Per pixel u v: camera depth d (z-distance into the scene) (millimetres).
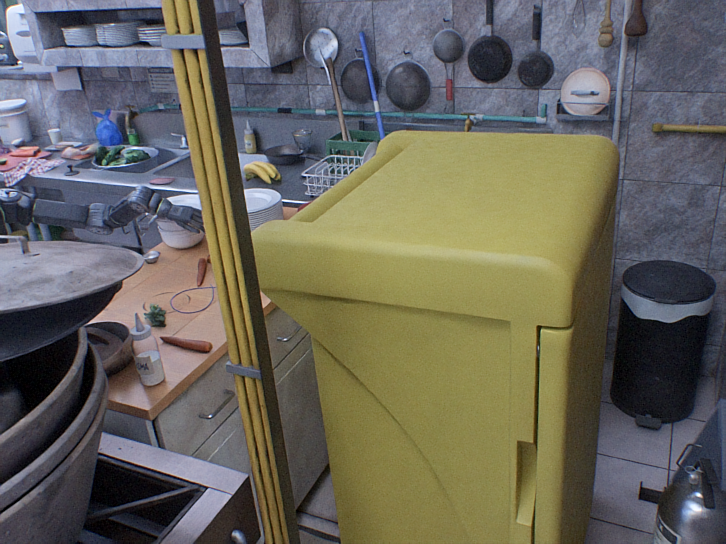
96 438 1121
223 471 1414
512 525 1472
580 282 1269
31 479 964
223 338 1799
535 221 1324
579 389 1475
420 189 1551
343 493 1712
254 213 2361
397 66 2880
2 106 3797
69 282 1180
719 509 1614
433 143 1883
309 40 3013
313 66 3096
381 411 1532
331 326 1457
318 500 2466
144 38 3107
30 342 1142
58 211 2303
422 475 1567
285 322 2083
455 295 1274
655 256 2822
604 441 2635
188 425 1703
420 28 2815
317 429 2378
